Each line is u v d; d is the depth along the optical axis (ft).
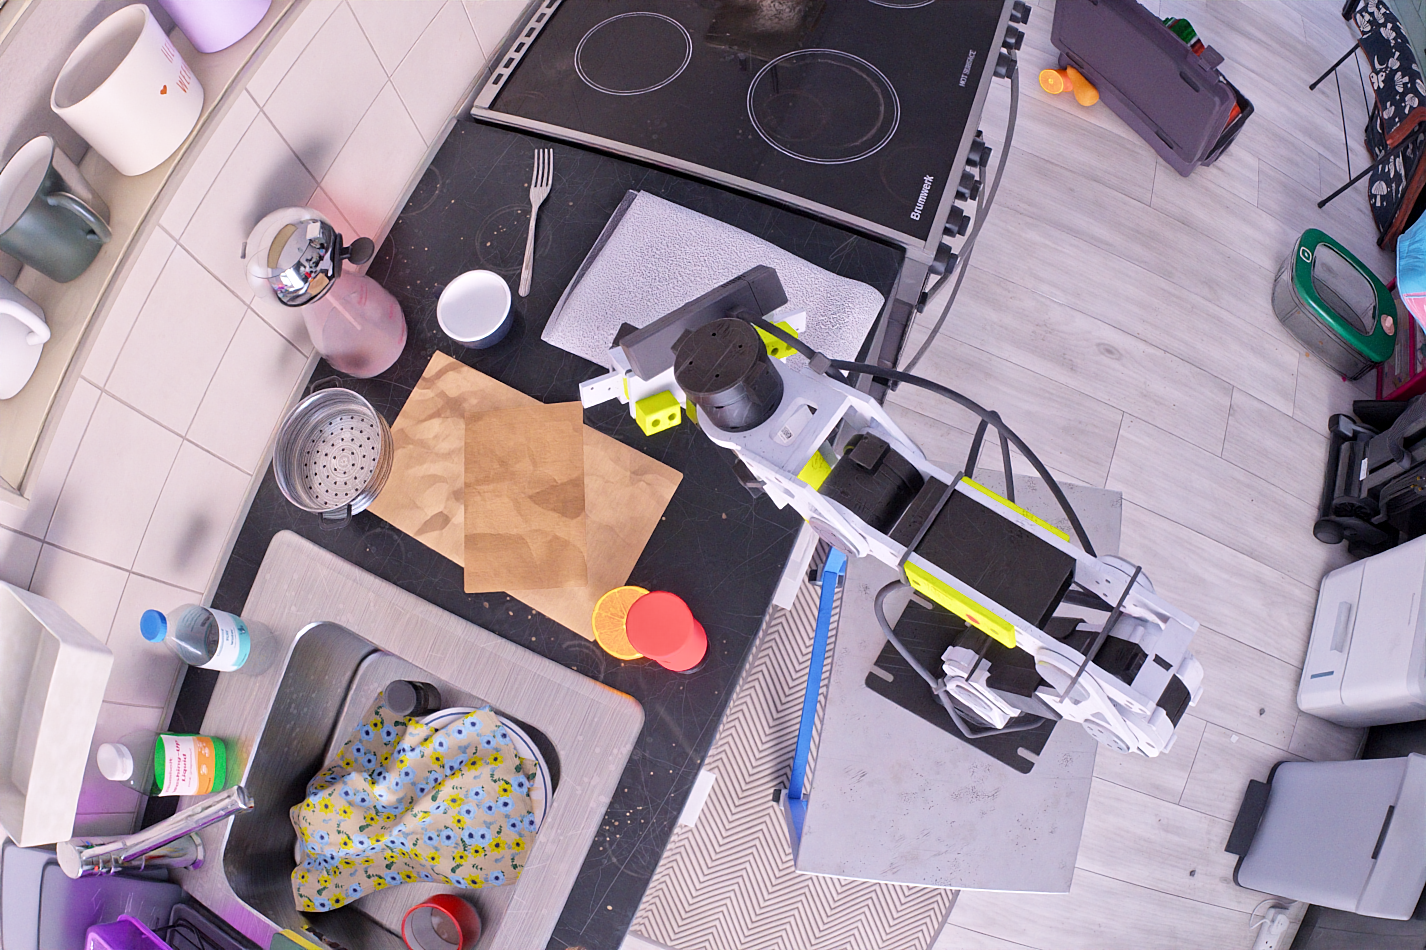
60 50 1.530
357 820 3.123
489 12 3.472
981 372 6.273
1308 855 4.251
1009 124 3.982
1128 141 6.669
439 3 3.105
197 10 1.648
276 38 1.843
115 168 1.723
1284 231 6.375
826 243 3.332
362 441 3.102
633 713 2.967
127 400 2.409
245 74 1.809
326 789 3.163
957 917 5.388
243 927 2.858
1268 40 6.932
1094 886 5.334
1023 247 6.485
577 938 2.803
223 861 2.948
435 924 3.330
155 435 2.605
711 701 2.970
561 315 3.263
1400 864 3.260
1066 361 6.244
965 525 1.862
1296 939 4.902
